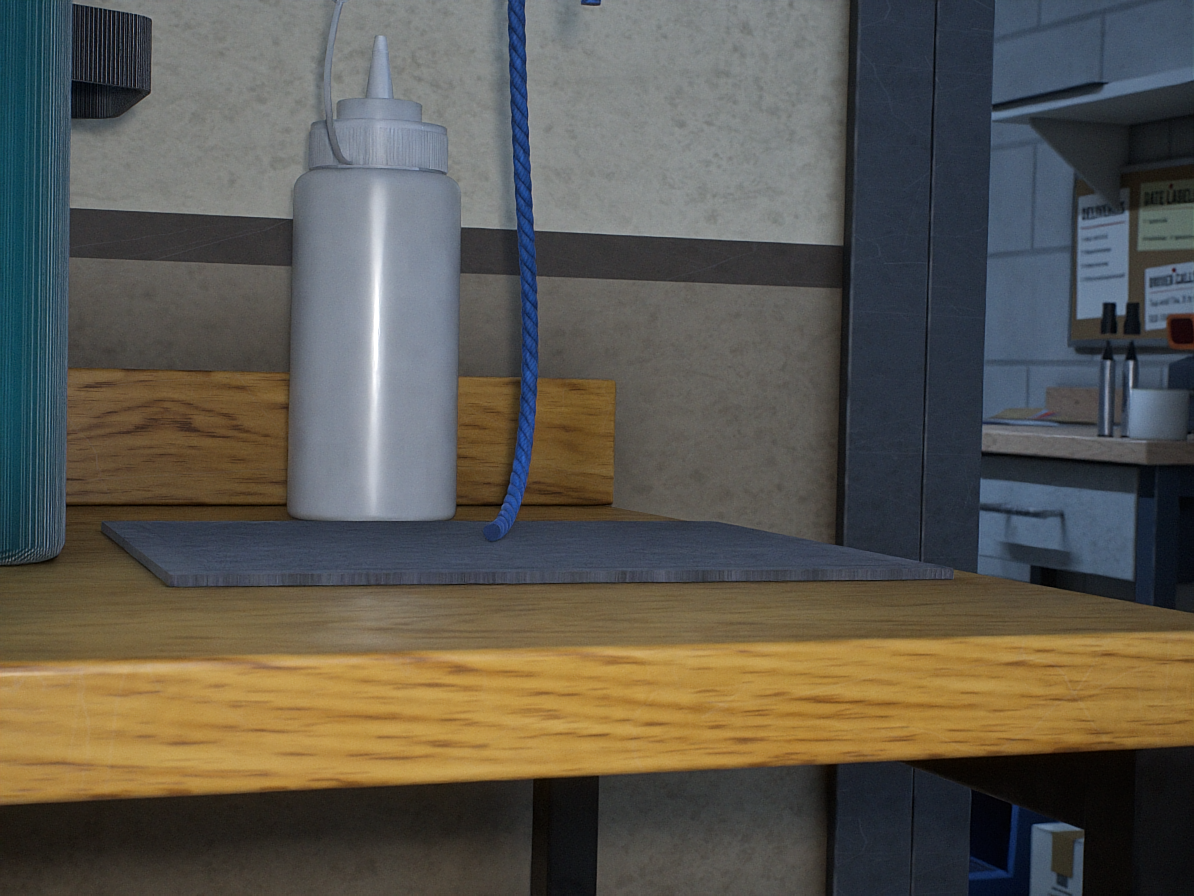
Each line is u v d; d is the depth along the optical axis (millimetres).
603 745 482
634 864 1052
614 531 788
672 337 1047
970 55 1086
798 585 635
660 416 1046
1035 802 599
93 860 957
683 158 1045
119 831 960
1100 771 564
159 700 445
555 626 518
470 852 1021
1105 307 2599
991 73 1091
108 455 916
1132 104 3267
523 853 1031
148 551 658
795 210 1068
